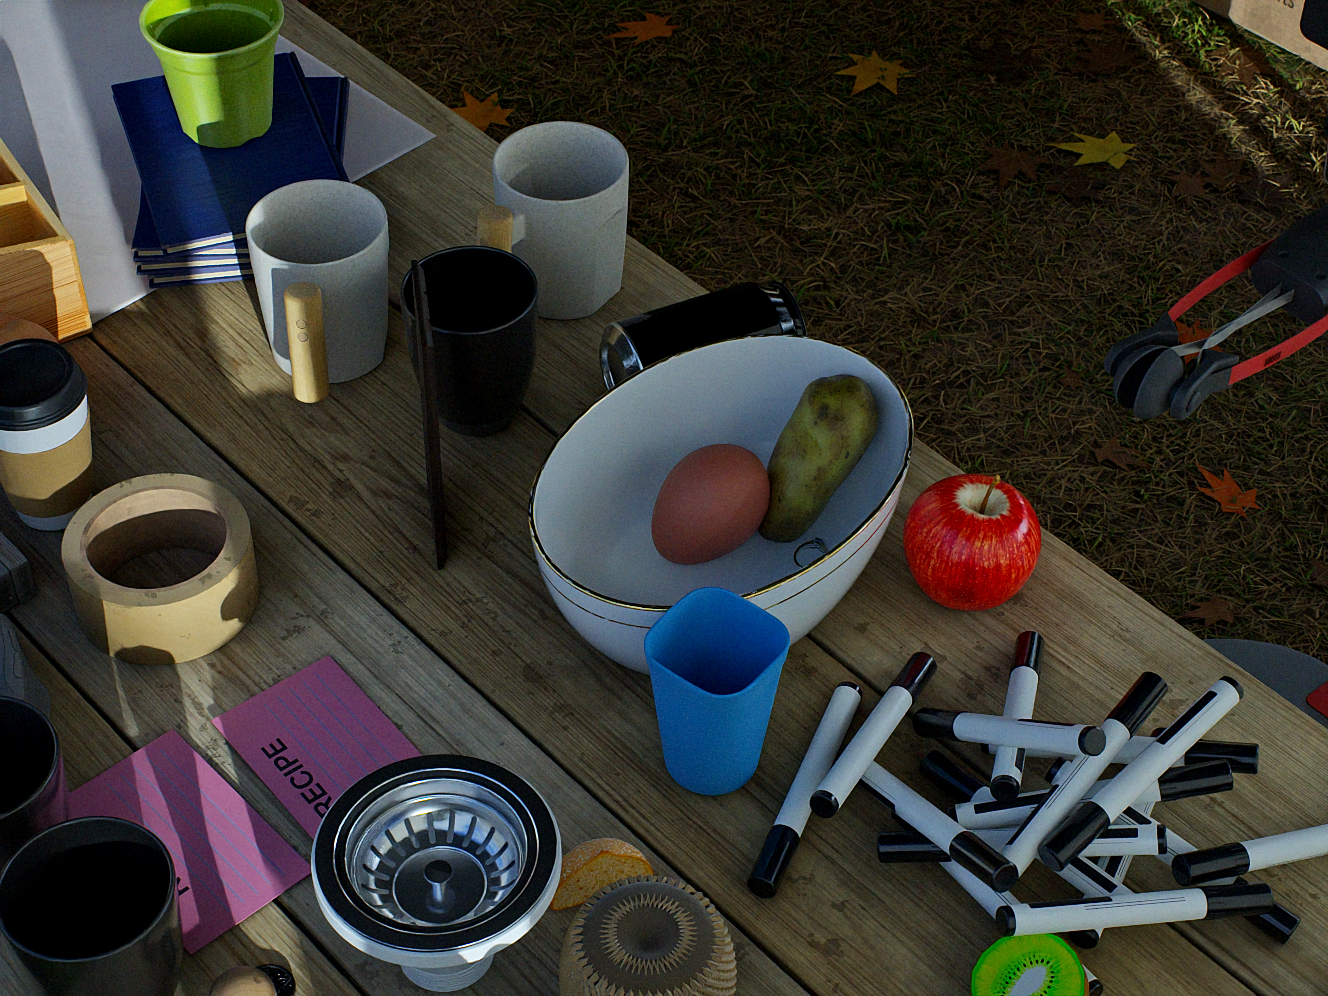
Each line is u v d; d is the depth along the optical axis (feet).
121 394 4.750
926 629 4.303
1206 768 3.835
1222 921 3.843
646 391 4.408
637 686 4.201
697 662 4.018
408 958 3.471
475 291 4.645
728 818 3.990
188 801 3.995
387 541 4.458
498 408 4.574
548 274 4.822
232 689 4.188
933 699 4.182
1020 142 9.581
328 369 4.742
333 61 5.606
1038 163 9.454
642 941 3.565
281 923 3.826
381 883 3.657
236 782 4.037
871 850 3.944
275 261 4.547
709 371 4.470
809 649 4.268
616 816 4.009
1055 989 3.608
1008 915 3.620
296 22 5.725
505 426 4.681
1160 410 4.013
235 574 4.195
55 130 5.395
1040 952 3.652
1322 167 9.455
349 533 4.472
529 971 3.765
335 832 3.616
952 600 4.259
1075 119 9.686
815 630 4.299
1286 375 8.547
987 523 4.196
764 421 4.552
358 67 5.589
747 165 9.443
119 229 5.133
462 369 4.465
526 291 4.570
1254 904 3.740
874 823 3.985
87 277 5.013
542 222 4.721
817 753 4.029
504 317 4.669
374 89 5.524
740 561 4.387
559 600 4.074
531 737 4.127
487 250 4.579
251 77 4.991
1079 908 3.656
